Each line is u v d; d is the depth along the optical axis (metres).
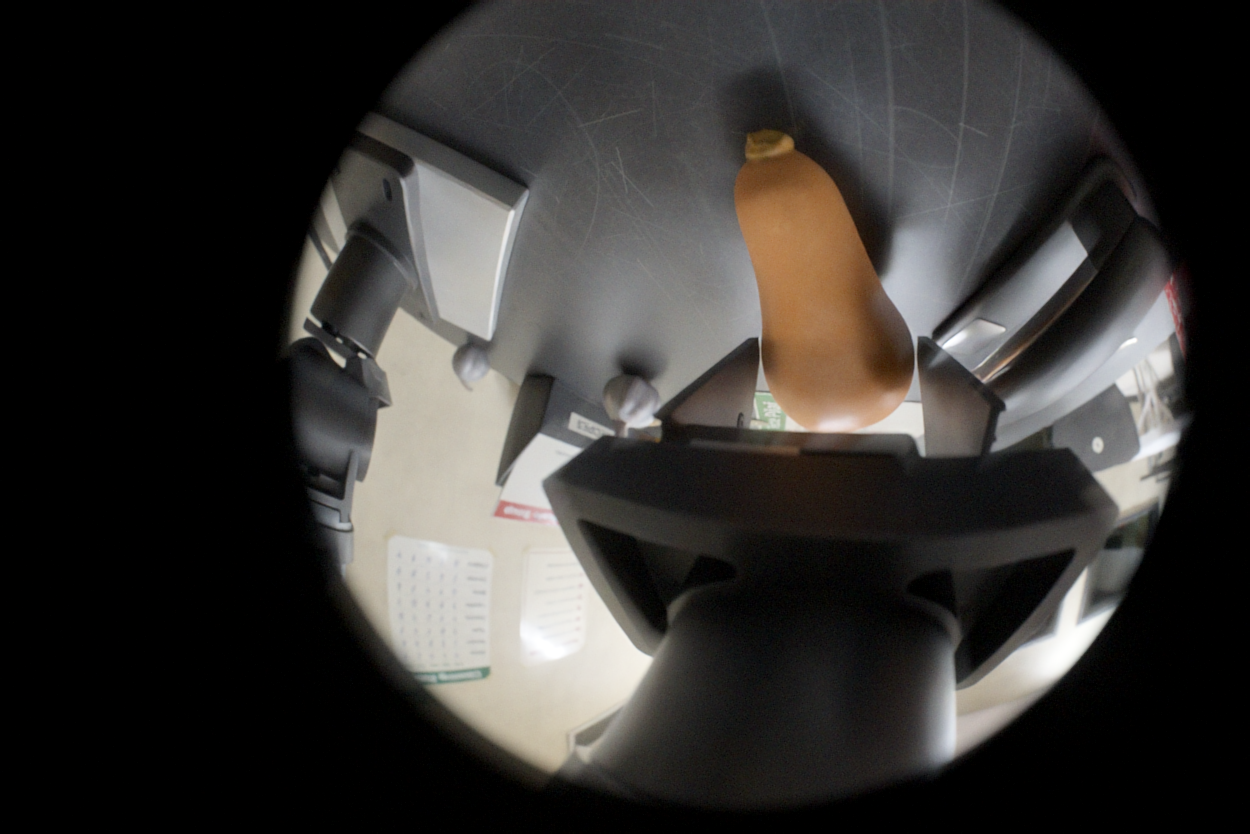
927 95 0.056
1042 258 0.083
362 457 0.073
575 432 0.363
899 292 0.138
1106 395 0.443
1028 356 0.088
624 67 0.060
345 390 0.067
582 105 0.071
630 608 0.059
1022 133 0.051
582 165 0.094
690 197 0.108
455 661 0.414
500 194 0.092
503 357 0.305
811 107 0.070
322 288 0.055
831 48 0.051
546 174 0.096
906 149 0.075
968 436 0.063
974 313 0.127
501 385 0.894
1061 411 0.237
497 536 0.792
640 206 0.113
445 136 0.068
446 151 0.072
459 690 0.349
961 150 0.067
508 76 0.054
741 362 0.115
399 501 0.470
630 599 0.060
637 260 0.144
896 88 0.057
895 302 0.145
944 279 0.122
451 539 0.612
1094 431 0.495
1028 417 0.265
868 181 0.090
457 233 0.104
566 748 0.582
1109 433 0.428
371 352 0.092
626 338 0.222
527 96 0.064
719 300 0.167
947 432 0.079
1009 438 0.349
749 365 0.125
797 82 0.063
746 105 0.072
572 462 0.052
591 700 0.924
